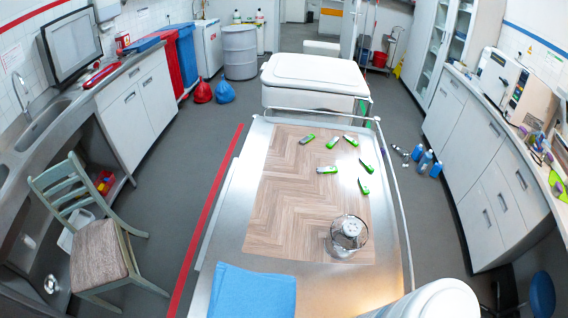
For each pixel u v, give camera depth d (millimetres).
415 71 2557
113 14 1286
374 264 402
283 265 410
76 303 774
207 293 358
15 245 586
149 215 1392
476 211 1068
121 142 1378
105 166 1477
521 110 701
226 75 2894
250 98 2550
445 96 1584
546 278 343
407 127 2236
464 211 1211
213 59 2801
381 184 562
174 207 1460
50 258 803
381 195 535
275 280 376
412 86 2680
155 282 1049
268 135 701
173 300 986
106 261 666
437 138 1738
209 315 321
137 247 1200
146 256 1165
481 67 1291
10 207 400
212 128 2125
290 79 863
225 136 2037
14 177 438
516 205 677
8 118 576
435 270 1083
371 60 3465
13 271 482
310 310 340
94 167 1462
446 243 1216
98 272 619
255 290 361
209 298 351
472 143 1204
